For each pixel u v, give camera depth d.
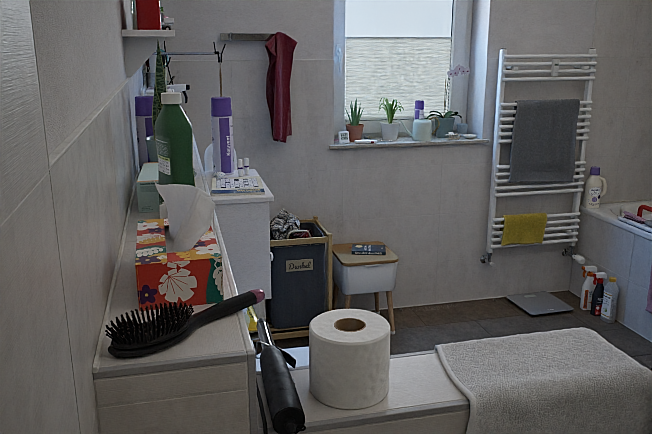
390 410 0.848
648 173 4.088
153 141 1.596
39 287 0.482
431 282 3.910
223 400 0.768
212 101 1.752
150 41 1.779
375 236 3.740
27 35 0.498
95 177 0.863
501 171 3.829
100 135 0.955
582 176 3.862
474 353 0.985
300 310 3.369
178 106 1.258
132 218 1.336
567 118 3.713
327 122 3.495
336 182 3.596
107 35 1.286
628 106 3.925
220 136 1.767
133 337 0.757
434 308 3.886
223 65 3.285
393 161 3.646
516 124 3.644
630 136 3.984
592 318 3.748
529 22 3.639
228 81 3.312
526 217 3.831
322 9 3.343
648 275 3.448
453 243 3.877
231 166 1.802
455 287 3.960
